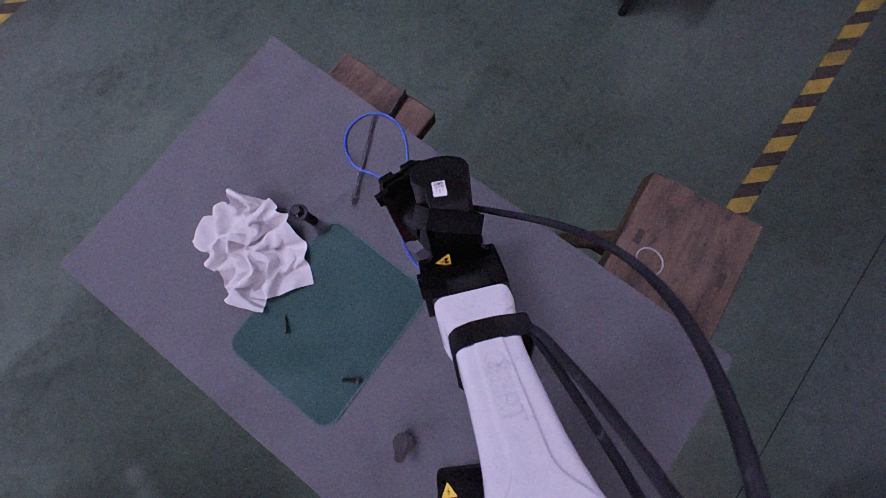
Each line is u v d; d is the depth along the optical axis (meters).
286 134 0.584
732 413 0.142
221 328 0.531
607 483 0.483
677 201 0.591
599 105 1.250
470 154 1.229
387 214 0.556
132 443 1.091
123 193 1.234
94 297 1.172
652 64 1.272
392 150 0.574
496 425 0.174
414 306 0.528
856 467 1.034
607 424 0.495
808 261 1.139
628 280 0.571
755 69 1.259
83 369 1.133
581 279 0.531
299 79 0.601
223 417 1.097
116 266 0.551
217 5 1.358
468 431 0.498
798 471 1.035
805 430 1.054
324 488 0.490
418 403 0.506
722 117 1.231
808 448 1.045
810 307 1.114
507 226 0.548
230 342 0.527
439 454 0.494
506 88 1.270
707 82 1.255
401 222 0.420
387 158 0.572
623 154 1.216
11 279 1.189
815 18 1.288
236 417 0.509
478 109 1.258
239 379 0.518
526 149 1.228
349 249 0.545
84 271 0.551
